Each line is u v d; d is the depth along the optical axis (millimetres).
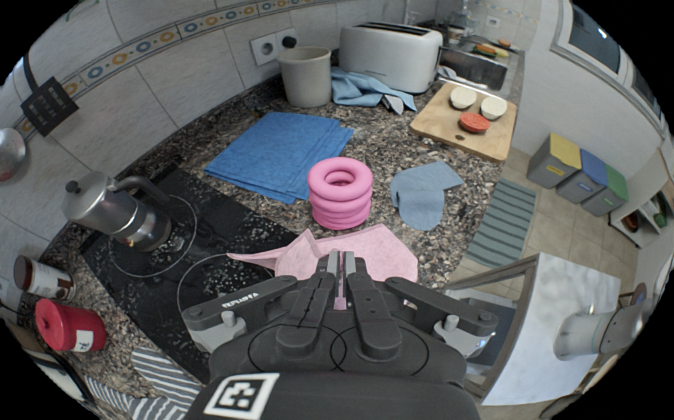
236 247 357
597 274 410
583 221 1237
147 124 401
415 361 62
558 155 1148
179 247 359
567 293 402
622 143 920
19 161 194
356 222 340
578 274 423
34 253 285
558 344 323
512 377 311
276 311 117
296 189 407
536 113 1288
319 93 521
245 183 429
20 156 192
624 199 938
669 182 448
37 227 283
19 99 142
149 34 272
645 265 801
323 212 309
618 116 809
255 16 400
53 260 326
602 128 987
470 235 354
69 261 349
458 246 345
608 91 740
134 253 354
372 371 59
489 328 73
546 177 1332
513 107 532
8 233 214
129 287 319
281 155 450
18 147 180
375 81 541
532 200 1358
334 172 313
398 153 458
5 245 206
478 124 445
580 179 1137
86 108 278
